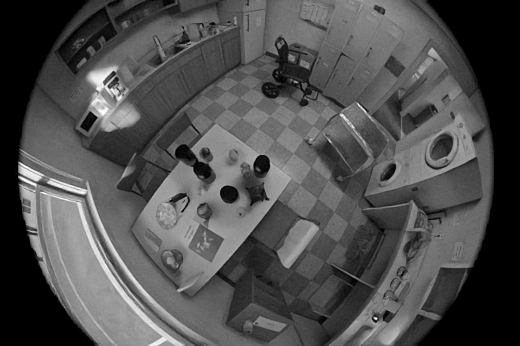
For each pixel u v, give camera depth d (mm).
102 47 441
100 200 685
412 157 964
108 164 1154
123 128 1236
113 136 1144
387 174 1519
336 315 971
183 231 835
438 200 569
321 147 1883
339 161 1828
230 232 850
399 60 903
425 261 458
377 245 1265
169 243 799
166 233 820
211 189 931
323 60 1621
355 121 1129
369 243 1423
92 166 801
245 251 1460
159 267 731
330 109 2120
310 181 1730
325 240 1503
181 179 944
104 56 628
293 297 1264
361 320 450
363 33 849
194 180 946
